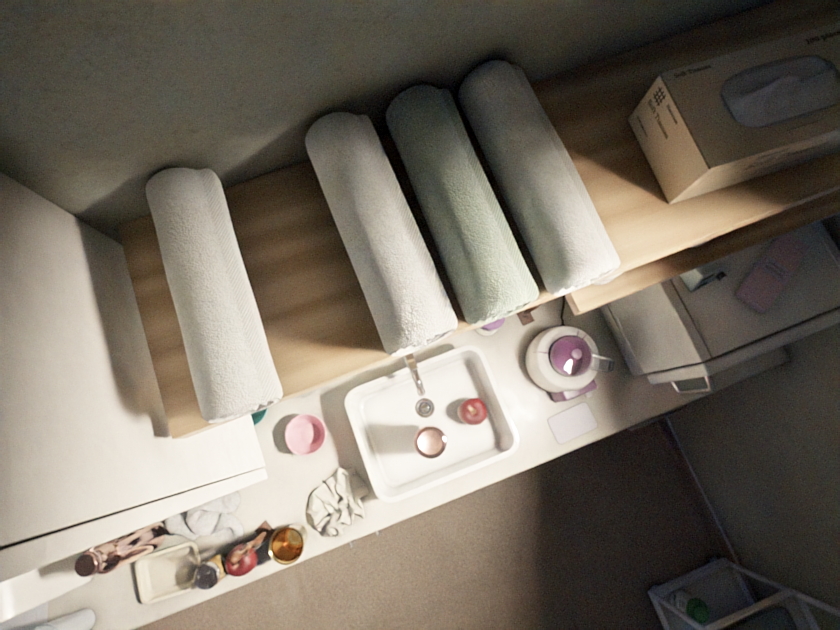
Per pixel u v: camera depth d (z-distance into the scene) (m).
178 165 0.453
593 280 0.448
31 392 0.326
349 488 1.254
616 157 0.516
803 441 1.400
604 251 0.424
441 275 0.486
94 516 0.341
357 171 0.436
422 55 0.436
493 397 1.226
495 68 0.462
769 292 1.011
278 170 0.515
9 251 0.356
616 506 2.090
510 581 2.024
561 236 0.424
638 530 2.067
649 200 0.504
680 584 1.883
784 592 1.588
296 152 0.502
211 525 1.231
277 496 1.259
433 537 2.066
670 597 1.879
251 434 0.730
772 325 1.017
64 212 0.448
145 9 0.304
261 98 0.412
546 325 1.362
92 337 0.419
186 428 0.453
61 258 0.417
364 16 0.372
